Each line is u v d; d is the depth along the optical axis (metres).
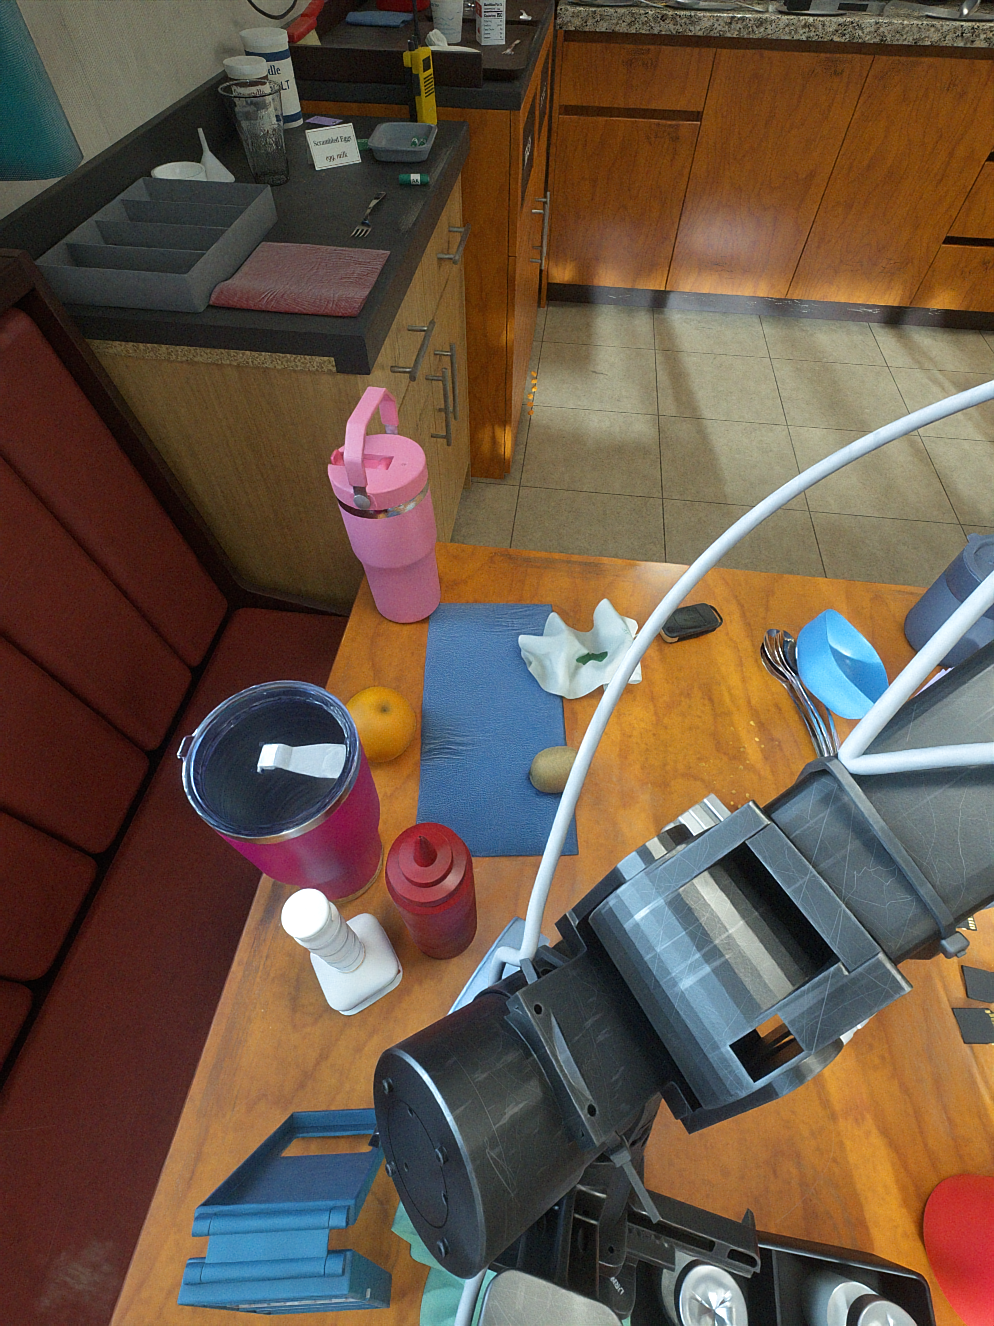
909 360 2.456
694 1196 0.411
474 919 0.463
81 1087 0.684
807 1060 0.170
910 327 2.610
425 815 0.559
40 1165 0.644
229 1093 0.441
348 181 1.041
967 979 0.487
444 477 1.500
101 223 0.838
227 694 0.983
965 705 0.174
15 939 0.702
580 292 2.670
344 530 1.020
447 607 0.702
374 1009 0.472
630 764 0.594
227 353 0.785
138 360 0.811
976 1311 0.354
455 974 0.487
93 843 0.814
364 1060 0.453
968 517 1.919
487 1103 0.178
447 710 0.623
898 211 2.252
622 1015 0.206
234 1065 0.451
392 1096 0.199
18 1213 0.623
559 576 0.737
